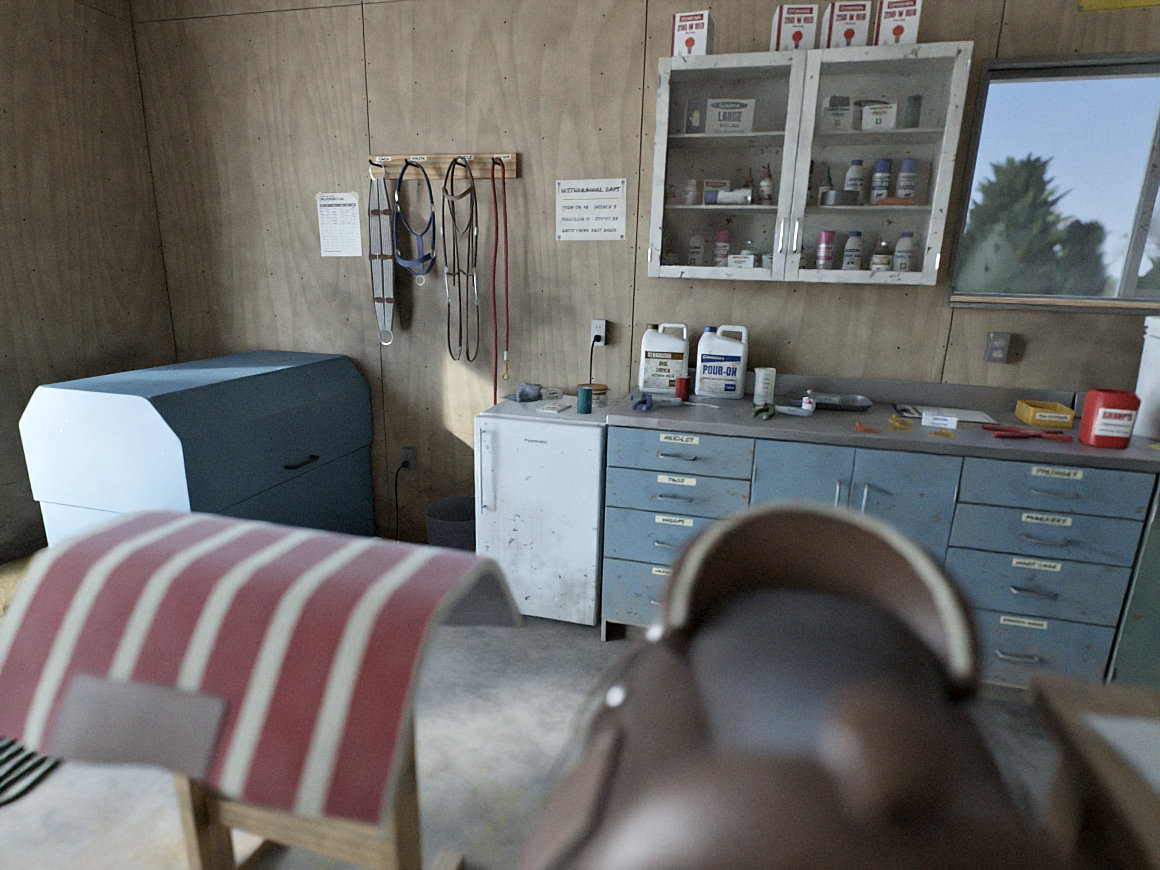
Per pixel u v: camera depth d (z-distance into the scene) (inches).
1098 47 84.91
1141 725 31.99
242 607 41.45
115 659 41.62
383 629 39.11
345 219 118.32
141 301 126.93
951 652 28.51
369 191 112.48
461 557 46.26
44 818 65.42
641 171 103.21
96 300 118.27
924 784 13.41
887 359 100.50
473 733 78.72
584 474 93.97
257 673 39.38
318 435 110.46
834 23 86.36
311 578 42.74
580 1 99.58
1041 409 87.86
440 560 45.71
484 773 72.60
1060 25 85.38
